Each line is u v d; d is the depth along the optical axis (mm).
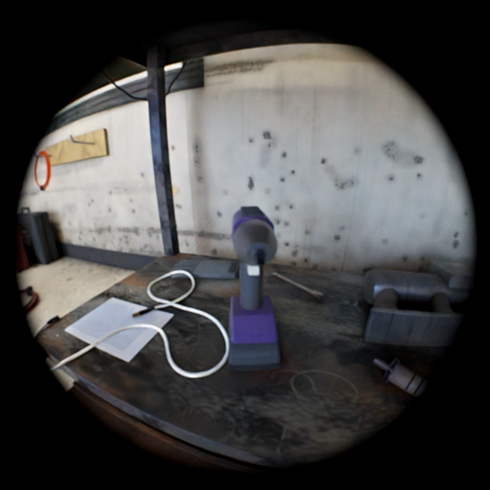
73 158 897
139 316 394
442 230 577
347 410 222
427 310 395
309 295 470
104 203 950
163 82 534
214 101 653
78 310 401
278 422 215
